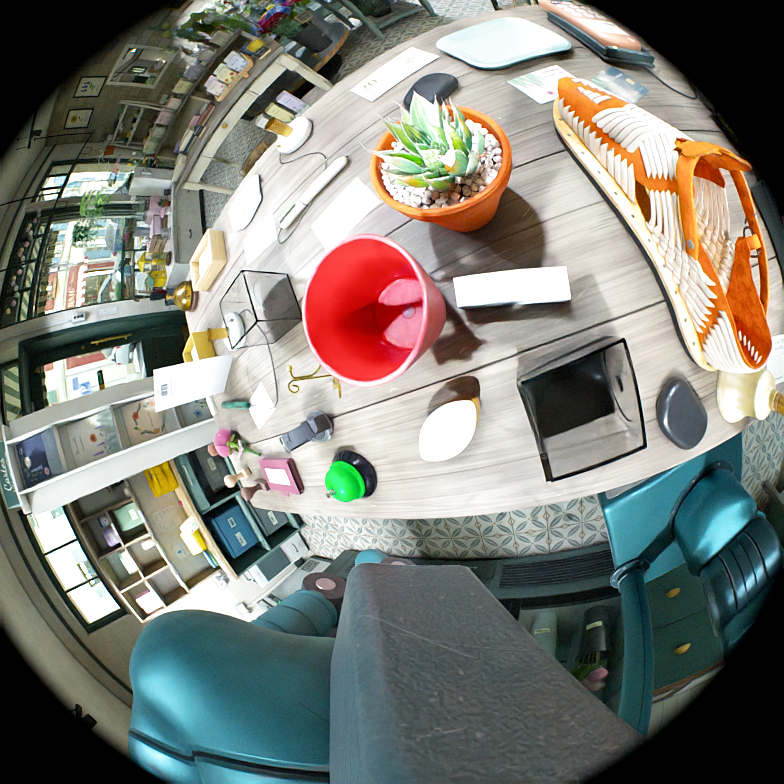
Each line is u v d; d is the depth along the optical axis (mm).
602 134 65
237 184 1662
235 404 457
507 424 223
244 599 1795
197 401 678
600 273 144
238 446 483
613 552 254
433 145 115
